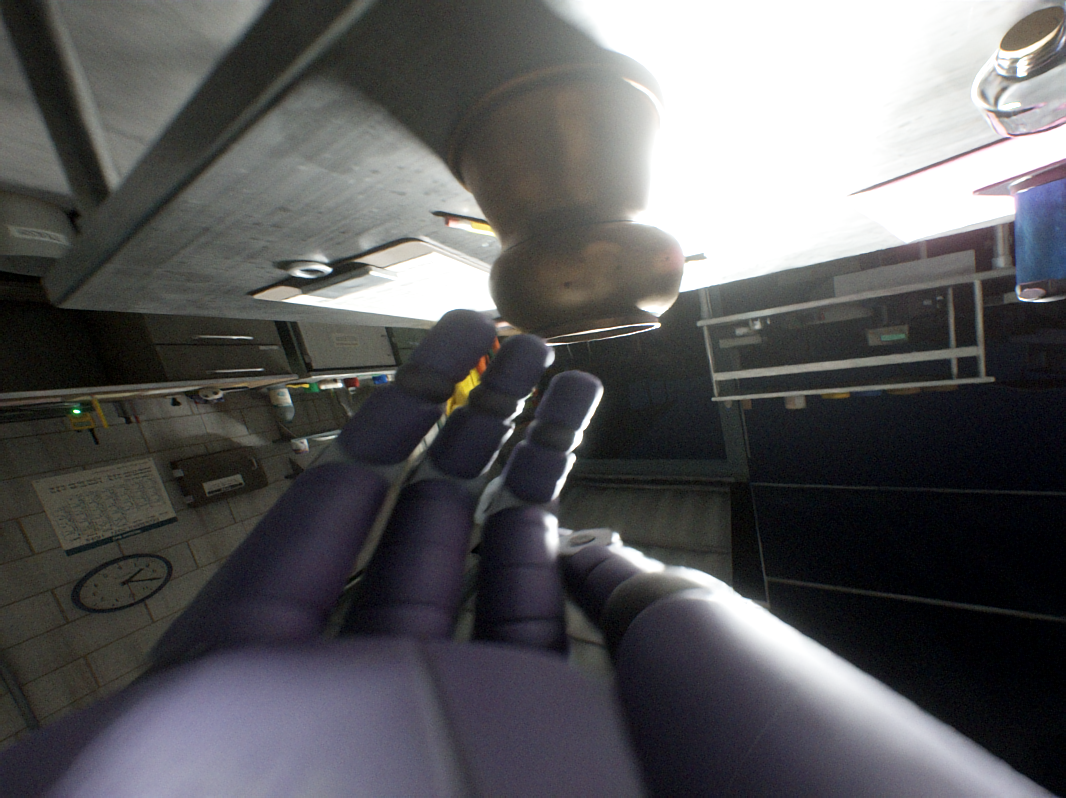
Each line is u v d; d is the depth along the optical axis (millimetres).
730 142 217
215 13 708
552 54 140
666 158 225
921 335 9131
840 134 224
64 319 1525
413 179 211
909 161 275
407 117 162
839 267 2953
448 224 261
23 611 1360
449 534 74
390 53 130
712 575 2106
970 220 455
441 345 77
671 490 3232
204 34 744
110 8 675
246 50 141
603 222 161
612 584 65
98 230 249
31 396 1044
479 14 121
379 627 55
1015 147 264
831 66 166
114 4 670
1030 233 326
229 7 701
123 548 1594
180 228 230
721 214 333
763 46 149
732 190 284
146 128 960
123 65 785
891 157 265
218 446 1929
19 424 1407
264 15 133
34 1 314
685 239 392
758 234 410
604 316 177
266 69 139
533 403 4198
